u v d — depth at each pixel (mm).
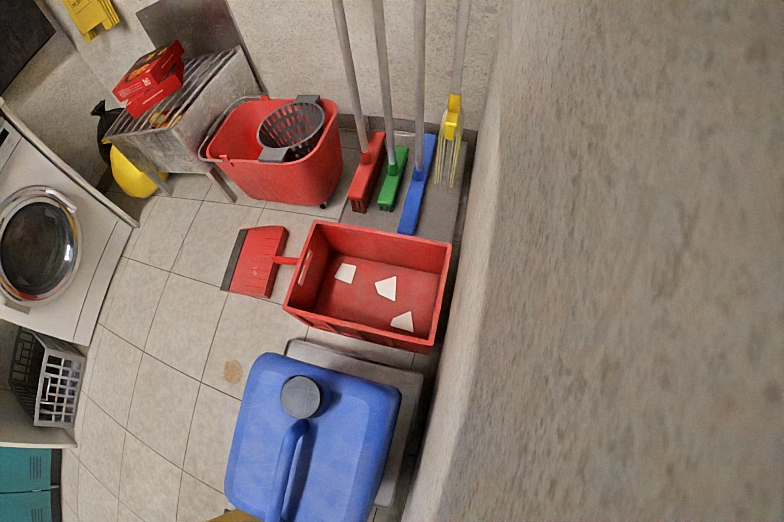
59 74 648
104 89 967
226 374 867
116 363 885
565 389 91
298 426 392
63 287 719
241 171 828
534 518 78
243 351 894
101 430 785
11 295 478
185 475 747
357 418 420
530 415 115
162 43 763
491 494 127
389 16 689
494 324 232
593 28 89
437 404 553
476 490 153
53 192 588
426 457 492
